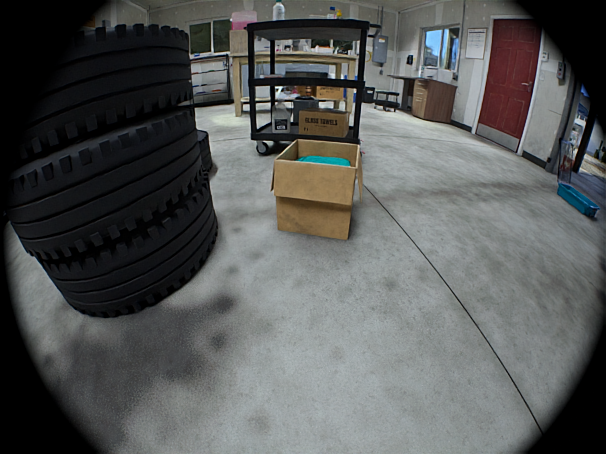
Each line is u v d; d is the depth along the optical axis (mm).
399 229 881
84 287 415
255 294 616
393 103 5524
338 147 902
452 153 1926
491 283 644
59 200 295
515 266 705
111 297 462
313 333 528
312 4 3874
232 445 311
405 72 4715
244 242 794
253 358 468
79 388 316
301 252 762
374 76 5156
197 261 654
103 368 377
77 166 298
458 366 436
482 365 427
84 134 323
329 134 1460
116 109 337
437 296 614
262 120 2709
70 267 378
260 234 833
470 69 2938
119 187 388
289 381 430
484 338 487
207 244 704
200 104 4748
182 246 594
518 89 2210
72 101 258
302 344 503
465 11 2497
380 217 946
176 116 479
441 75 3222
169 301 571
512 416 308
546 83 1746
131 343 450
